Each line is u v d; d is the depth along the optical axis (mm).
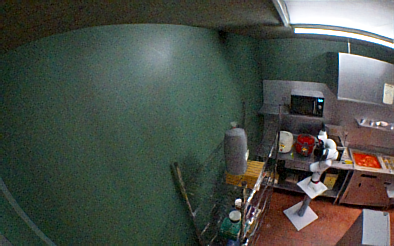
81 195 490
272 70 2316
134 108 675
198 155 1154
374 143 1656
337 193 1961
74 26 350
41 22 203
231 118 1570
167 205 930
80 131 482
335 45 1555
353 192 1683
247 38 1788
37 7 138
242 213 772
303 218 2002
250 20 852
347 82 1146
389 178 1182
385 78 813
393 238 741
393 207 1188
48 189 374
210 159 1264
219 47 1225
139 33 618
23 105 287
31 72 290
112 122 593
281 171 2828
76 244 440
